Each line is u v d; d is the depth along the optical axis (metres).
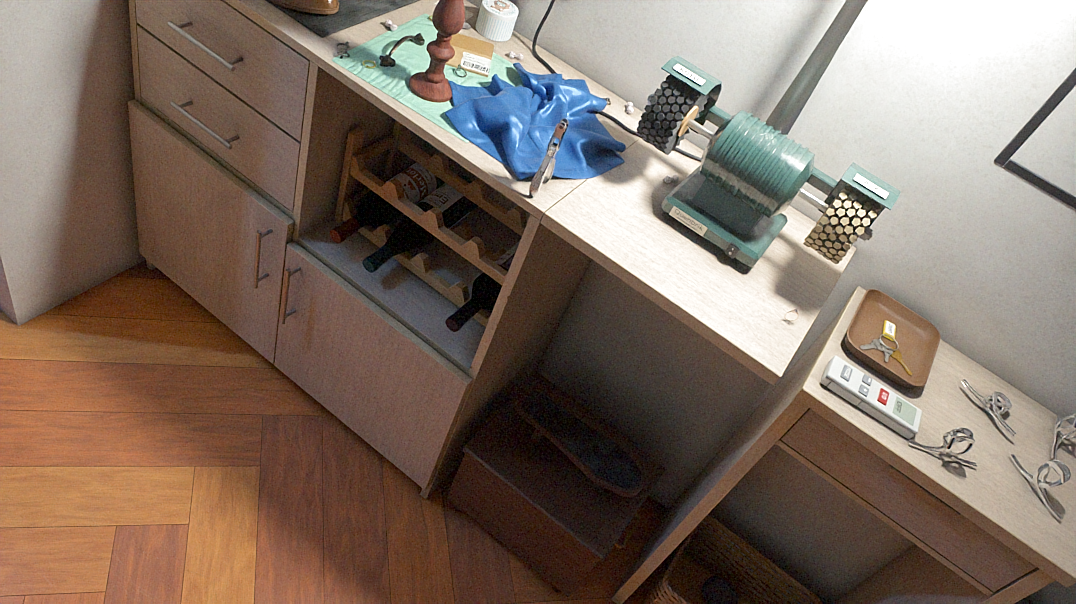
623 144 1.316
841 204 1.136
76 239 1.771
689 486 1.836
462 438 1.708
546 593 1.718
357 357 1.615
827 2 1.186
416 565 1.677
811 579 1.799
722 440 1.741
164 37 1.479
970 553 1.173
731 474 1.360
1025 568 1.133
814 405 1.169
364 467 1.796
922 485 1.133
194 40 1.377
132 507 1.589
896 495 1.196
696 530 1.812
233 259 1.699
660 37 1.361
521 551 1.689
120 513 1.574
